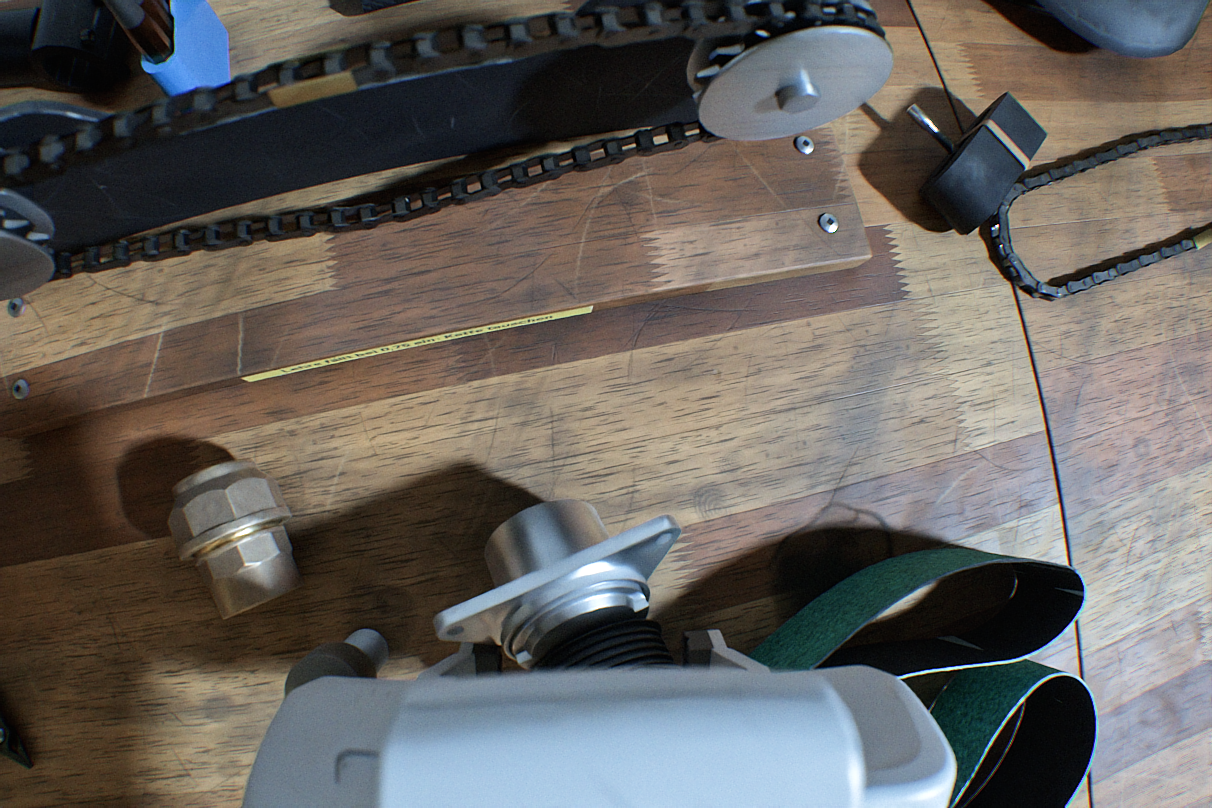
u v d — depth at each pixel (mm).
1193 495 320
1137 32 305
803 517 297
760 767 72
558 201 283
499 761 72
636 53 227
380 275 273
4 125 163
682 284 284
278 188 266
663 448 294
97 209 232
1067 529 309
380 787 72
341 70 156
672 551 290
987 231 321
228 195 258
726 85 193
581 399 293
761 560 293
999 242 315
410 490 283
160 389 260
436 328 273
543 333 295
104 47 260
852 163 317
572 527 242
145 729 260
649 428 295
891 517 300
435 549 281
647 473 292
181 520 230
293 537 276
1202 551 318
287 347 267
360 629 275
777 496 297
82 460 270
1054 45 343
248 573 233
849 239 293
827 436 301
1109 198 334
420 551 281
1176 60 355
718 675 85
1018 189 317
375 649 258
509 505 286
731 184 291
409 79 214
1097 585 308
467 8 308
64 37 244
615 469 291
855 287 310
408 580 279
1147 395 323
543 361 293
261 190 263
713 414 298
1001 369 314
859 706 177
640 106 268
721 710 77
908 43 330
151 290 263
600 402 294
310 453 281
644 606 240
